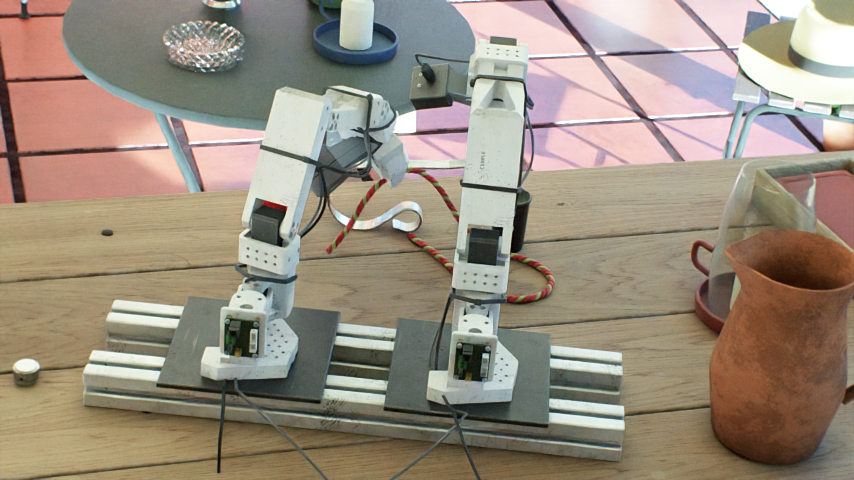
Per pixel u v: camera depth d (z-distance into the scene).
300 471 1.665
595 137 4.016
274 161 1.710
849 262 1.694
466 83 1.862
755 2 4.795
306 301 1.922
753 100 3.203
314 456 1.686
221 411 1.652
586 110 4.134
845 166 2.219
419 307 1.930
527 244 2.067
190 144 3.839
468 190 1.697
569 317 1.936
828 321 1.656
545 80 4.260
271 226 1.705
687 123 4.116
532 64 4.335
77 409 1.722
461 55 2.629
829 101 3.189
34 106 3.927
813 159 2.315
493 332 1.760
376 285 1.962
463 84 1.860
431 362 1.757
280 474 1.659
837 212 2.104
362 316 1.905
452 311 1.928
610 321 1.936
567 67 4.335
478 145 1.689
